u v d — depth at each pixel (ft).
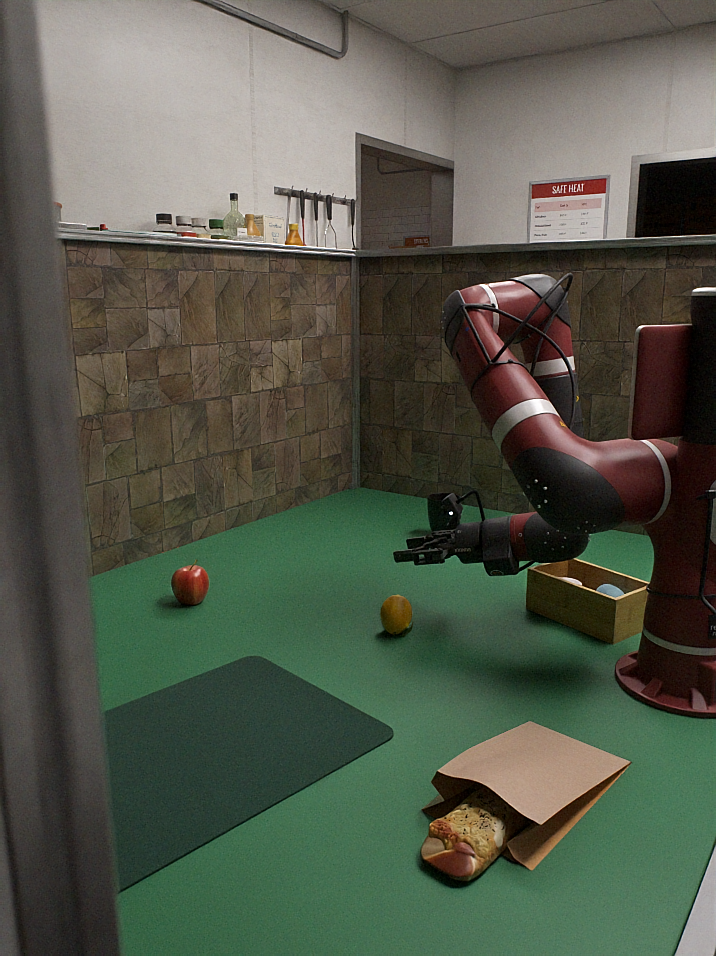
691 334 3.599
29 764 0.415
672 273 5.957
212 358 6.243
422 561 4.566
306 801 3.079
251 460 6.777
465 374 4.210
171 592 5.252
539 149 14.192
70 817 0.450
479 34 12.793
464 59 14.149
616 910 2.529
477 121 14.752
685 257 5.883
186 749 3.415
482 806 2.857
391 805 3.053
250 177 10.588
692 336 3.586
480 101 14.645
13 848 0.415
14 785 0.410
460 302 4.356
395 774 3.250
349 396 7.853
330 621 4.777
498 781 2.886
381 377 7.699
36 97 0.371
